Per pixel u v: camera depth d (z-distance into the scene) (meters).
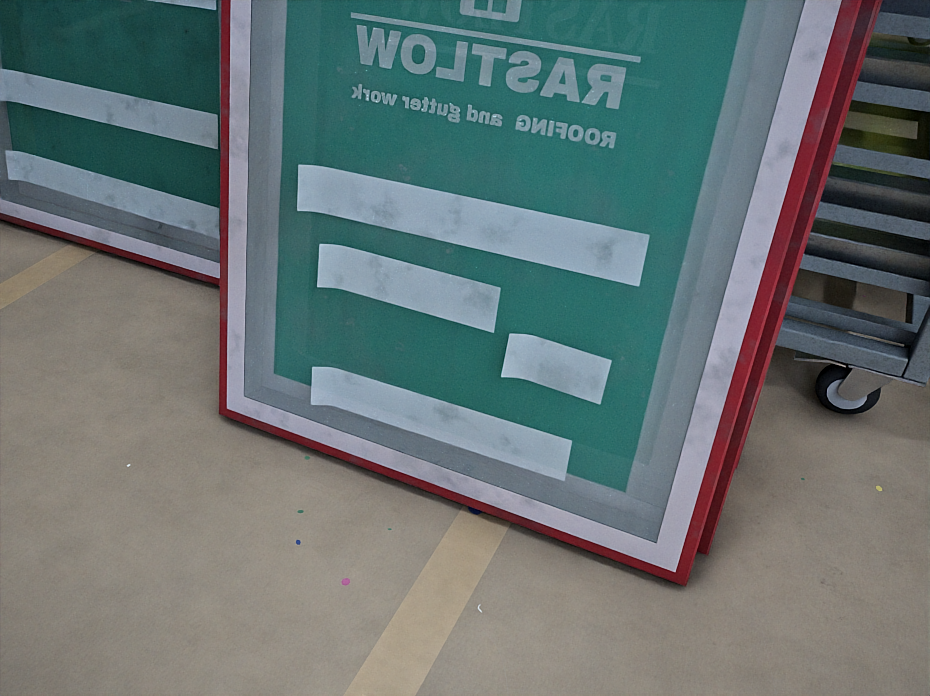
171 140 1.175
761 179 0.657
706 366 0.727
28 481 0.921
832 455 0.975
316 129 0.815
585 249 0.737
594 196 0.720
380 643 0.764
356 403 0.905
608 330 0.755
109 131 1.218
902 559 0.852
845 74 0.645
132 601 0.797
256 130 0.845
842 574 0.836
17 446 0.965
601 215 0.723
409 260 0.819
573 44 0.685
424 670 0.743
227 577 0.821
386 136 0.785
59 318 1.175
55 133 1.266
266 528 0.872
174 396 1.042
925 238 0.871
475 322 0.809
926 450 0.984
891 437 1.001
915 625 0.789
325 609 0.793
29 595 0.800
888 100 0.813
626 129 0.690
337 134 0.807
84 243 1.323
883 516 0.899
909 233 0.875
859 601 0.810
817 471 0.953
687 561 0.798
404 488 0.921
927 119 1.141
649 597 0.810
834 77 0.613
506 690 0.729
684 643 0.769
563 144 0.716
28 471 0.933
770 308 0.730
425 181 0.783
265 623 0.779
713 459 0.752
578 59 0.687
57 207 1.322
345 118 0.797
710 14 0.635
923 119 1.249
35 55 1.227
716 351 0.718
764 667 0.751
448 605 0.798
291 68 0.804
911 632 0.783
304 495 0.911
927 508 0.909
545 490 0.869
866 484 0.937
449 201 0.778
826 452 0.978
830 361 0.993
